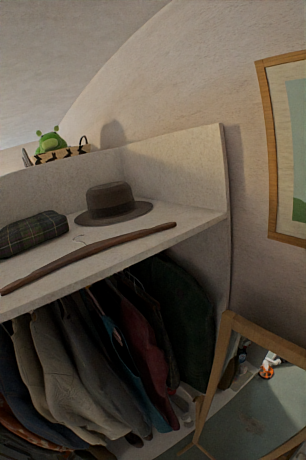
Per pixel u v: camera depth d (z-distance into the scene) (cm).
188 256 75.0
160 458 91.4
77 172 81.8
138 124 79.3
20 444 32.5
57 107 131.8
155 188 77.7
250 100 39.2
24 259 45.8
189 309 63.1
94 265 37.8
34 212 75.2
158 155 69.0
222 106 46.3
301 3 16.5
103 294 92.2
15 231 52.8
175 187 67.8
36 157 78.5
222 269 62.1
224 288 63.9
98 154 85.1
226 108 45.6
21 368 39.5
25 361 42.0
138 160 80.5
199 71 46.3
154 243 42.7
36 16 33.2
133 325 57.8
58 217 59.9
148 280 83.3
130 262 38.9
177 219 54.2
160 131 70.2
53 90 97.6
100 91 94.8
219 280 64.8
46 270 36.6
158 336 64.4
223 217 53.0
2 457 46.8
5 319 26.9
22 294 31.1
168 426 80.0
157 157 69.9
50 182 76.3
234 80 39.8
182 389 139.1
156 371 57.6
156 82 61.3
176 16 41.0
